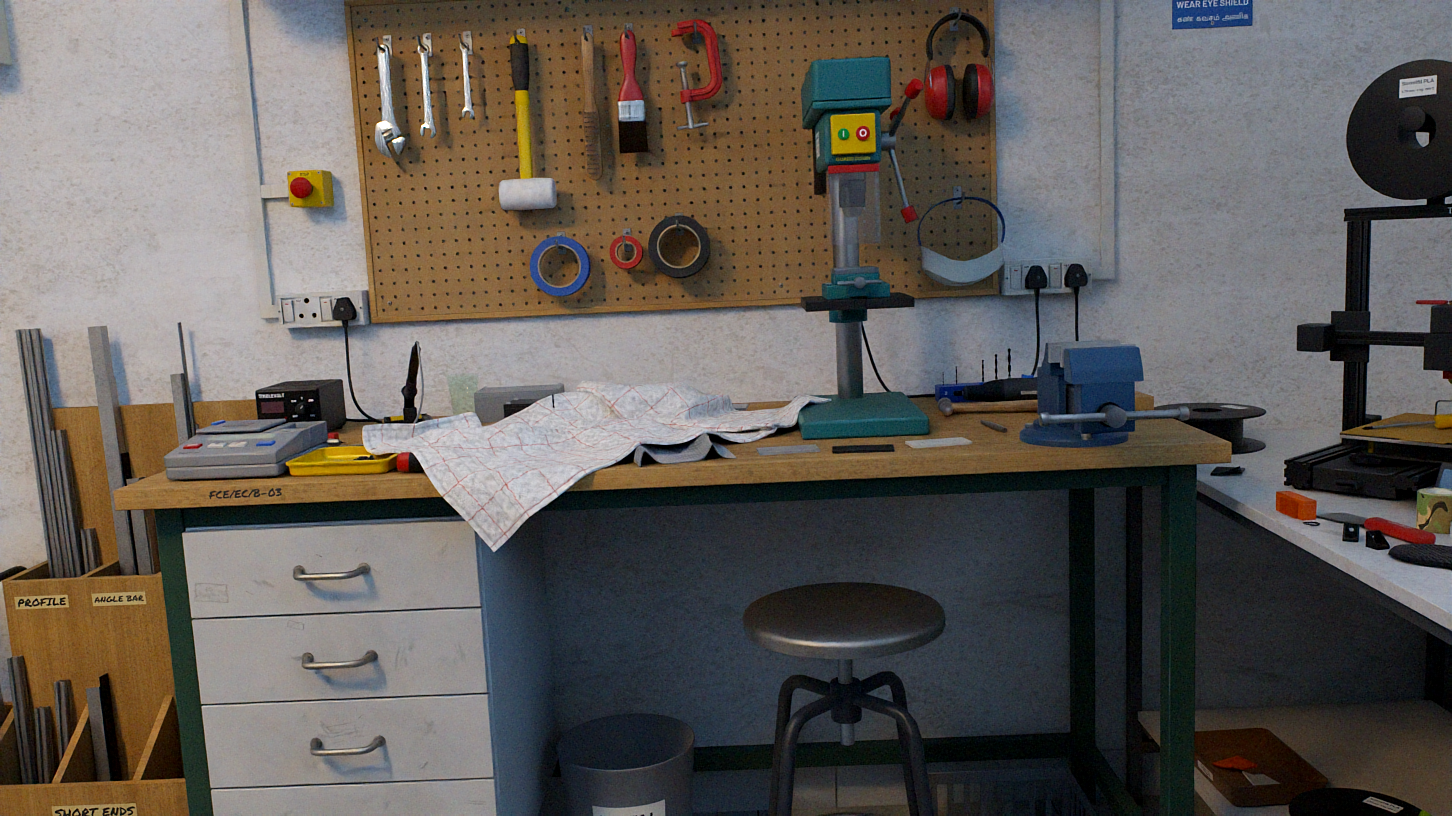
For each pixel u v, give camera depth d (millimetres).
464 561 1769
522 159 2241
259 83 2291
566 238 2265
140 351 2366
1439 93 1714
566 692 2453
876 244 2305
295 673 1797
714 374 2359
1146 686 2436
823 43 2254
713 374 2359
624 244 2248
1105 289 2326
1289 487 1841
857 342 2098
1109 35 2247
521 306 2330
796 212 2298
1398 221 2301
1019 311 2334
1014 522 2392
